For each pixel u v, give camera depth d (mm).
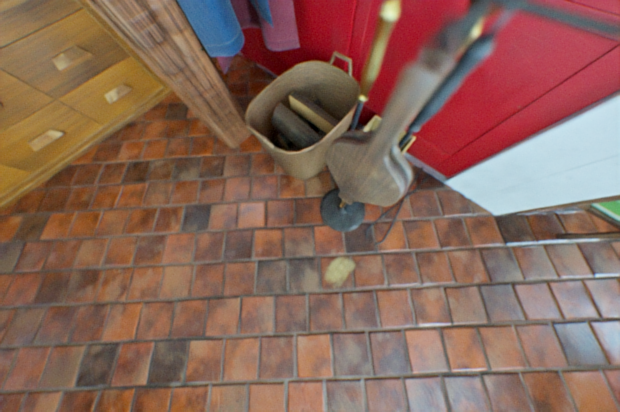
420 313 686
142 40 464
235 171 932
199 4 438
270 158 950
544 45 393
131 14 423
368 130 864
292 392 620
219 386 633
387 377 627
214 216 851
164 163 966
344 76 685
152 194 904
